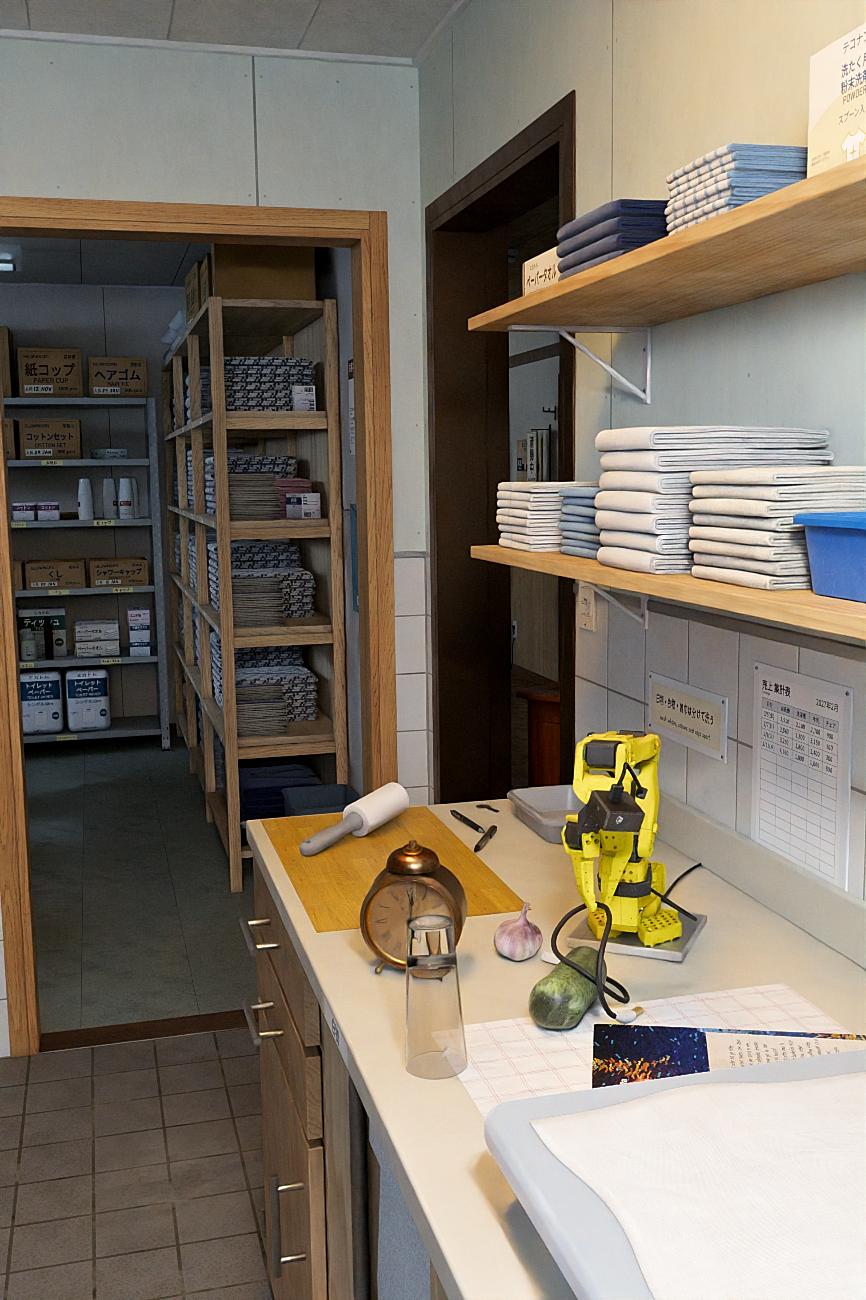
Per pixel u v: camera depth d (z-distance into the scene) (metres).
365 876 1.775
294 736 4.418
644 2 1.885
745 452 1.393
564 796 2.102
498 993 1.374
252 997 3.508
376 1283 1.663
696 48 1.737
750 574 1.215
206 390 4.937
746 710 1.692
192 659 6.080
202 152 3.013
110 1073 3.075
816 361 1.490
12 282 6.555
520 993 1.373
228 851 4.404
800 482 1.180
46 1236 2.416
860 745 1.442
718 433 1.383
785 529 1.183
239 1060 3.132
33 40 2.886
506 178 2.508
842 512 1.161
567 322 1.836
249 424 4.207
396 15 2.802
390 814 1.985
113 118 2.953
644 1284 0.758
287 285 4.271
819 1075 1.015
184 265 6.099
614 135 2.013
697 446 1.383
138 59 2.951
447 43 2.870
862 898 1.454
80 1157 2.695
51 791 5.840
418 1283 1.372
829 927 1.489
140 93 2.961
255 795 4.534
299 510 4.472
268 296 4.263
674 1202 0.840
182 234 3.042
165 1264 2.326
